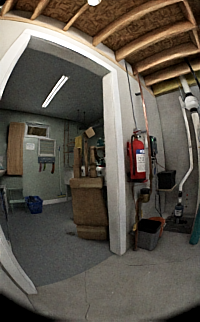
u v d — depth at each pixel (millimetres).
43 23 501
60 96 1976
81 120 3385
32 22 409
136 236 948
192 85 1529
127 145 1137
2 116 1834
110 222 985
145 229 939
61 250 879
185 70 1280
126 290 356
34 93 1688
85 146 1659
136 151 1004
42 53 898
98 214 1293
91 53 938
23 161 2183
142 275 512
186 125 1630
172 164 1845
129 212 1049
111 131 1054
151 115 1752
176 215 1342
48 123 2759
